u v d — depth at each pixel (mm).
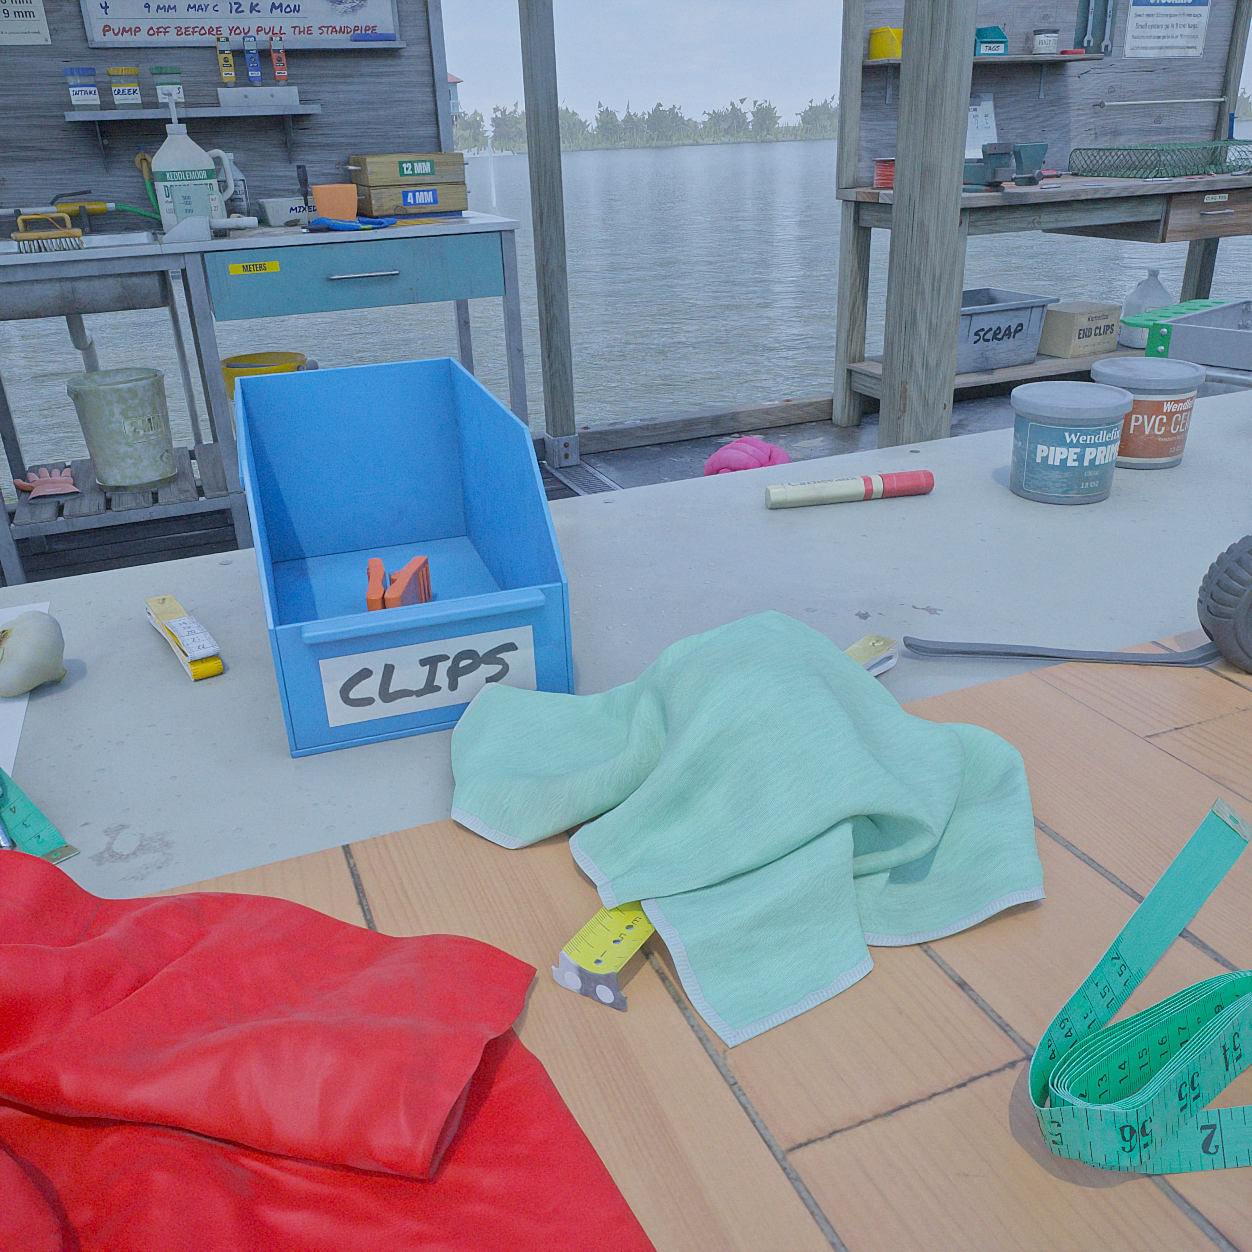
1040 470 819
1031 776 485
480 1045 322
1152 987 367
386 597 616
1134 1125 283
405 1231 292
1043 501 826
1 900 393
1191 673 567
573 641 634
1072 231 4321
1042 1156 309
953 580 697
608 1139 319
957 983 372
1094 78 4348
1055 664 587
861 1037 351
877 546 757
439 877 434
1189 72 4509
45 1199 305
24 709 580
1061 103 4332
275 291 2818
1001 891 398
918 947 388
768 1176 306
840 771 393
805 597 681
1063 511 809
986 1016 358
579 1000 370
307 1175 309
